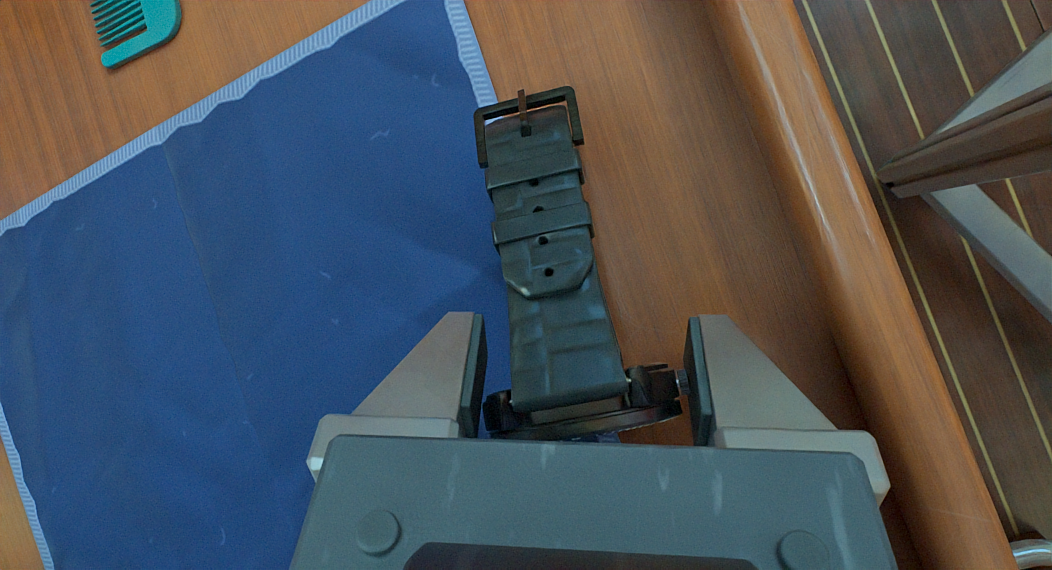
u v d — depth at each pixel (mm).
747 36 135
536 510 95
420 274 187
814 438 121
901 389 129
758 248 160
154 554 224
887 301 129
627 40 166
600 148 170
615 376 125
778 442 121
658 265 168
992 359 831
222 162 205
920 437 129
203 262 209
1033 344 817
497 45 177
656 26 164
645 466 99
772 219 159
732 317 163
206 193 208
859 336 132
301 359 201
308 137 195
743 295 162
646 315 169
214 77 205
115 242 220
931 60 831
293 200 198
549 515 95
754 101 138
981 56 815
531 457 101
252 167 202
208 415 213
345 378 197
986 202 705
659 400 134
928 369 129
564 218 135
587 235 134
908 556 154
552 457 101
